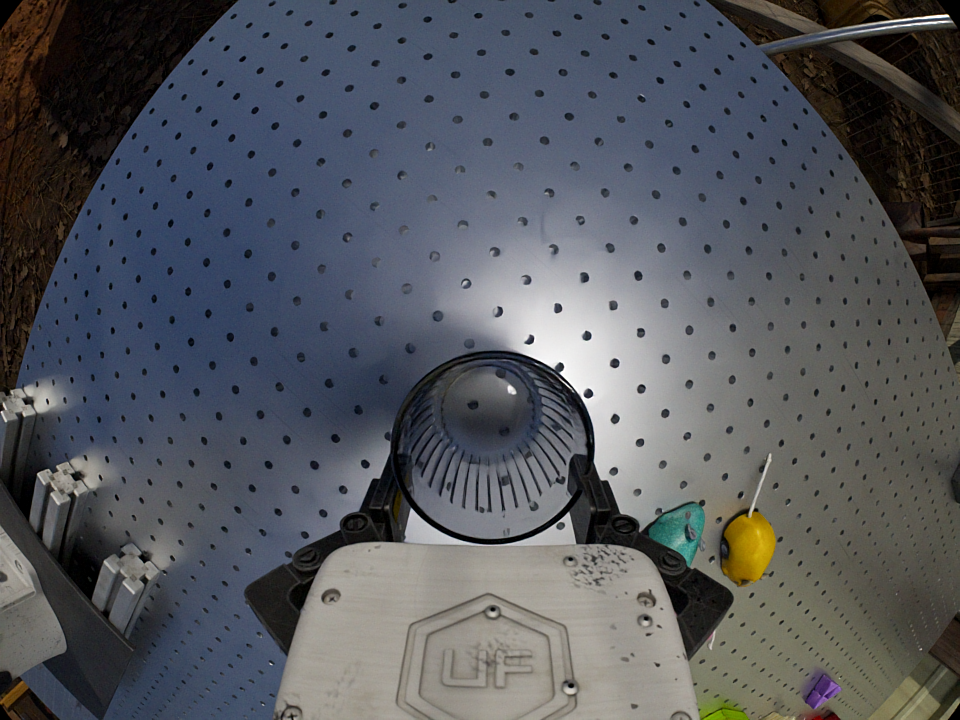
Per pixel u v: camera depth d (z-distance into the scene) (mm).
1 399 210
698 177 230
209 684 279
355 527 136
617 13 214
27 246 882
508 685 70
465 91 223
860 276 237
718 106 223
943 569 282
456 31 217
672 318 241
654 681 67
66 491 228
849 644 286
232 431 247
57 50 769
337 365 242
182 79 215
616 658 74
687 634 95
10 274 876
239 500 253
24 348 911
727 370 245
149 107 217
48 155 842
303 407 245
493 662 75
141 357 240
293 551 257
